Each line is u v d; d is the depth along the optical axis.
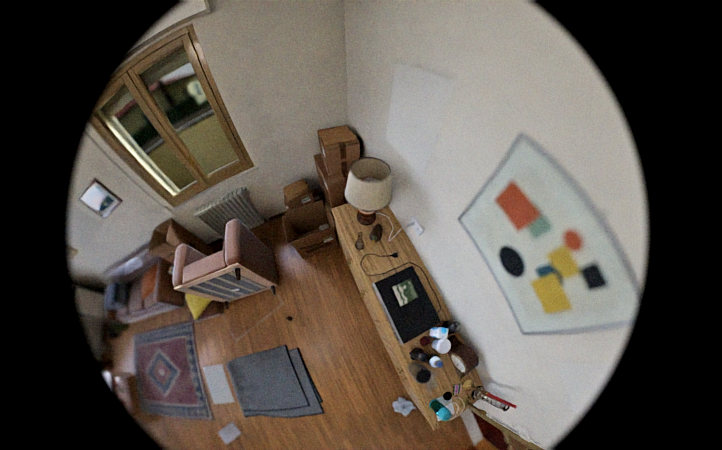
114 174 0.521
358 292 1.764
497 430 0.749
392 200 1.252
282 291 1.740
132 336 1.018
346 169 1.446
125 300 0.960
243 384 1.125
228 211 1.615
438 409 0.535
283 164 1.594
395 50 0.498
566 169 0.196
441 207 0.756
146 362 0.901
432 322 0.838
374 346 1.471
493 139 0.367
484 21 0.160
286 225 1.657
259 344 1.411
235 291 1.423
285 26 0.547
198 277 0.965
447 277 0.876
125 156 0.525
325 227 2.032
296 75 0.901
